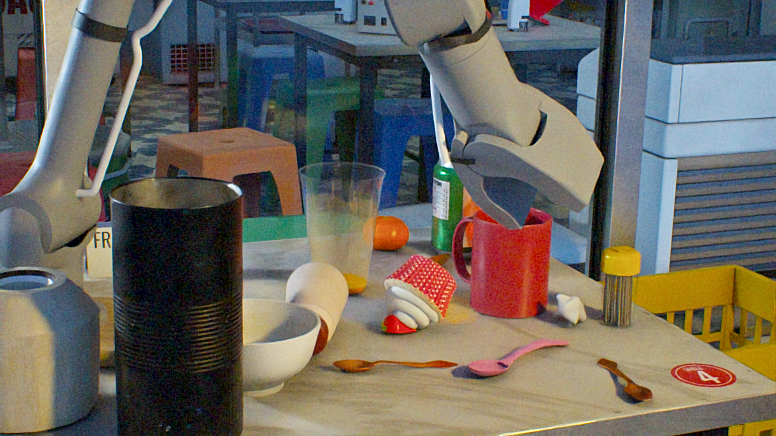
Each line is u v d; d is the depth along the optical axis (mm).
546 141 1202
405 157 5517
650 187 2462
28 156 3341
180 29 6933
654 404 1178
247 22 5800
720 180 2483
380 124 3999
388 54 3315
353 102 4368
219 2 4487
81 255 1273
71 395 1089
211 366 1032
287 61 5029
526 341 1321
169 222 991
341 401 1166
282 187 3548
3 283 1115
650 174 2458
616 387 1213
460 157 1209
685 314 2131
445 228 1569
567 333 1347
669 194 2434
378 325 1354
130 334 1025
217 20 5809
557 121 1219
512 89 1178
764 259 2573
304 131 3855
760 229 2537
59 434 1085
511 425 1126
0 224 1210
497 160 1194
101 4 1178
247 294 1437
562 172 1196
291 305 1228
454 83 1156
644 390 1197
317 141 4335
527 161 1183
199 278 1008
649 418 1164
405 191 4967
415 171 5281
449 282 1330
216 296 1020
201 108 6420
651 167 2454
